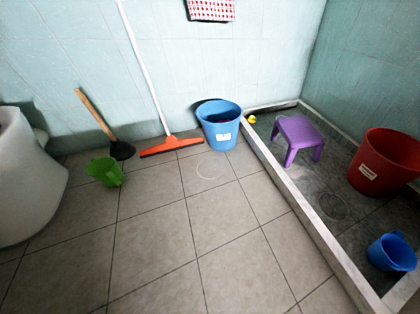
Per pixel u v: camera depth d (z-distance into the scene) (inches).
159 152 40.42
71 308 20.74
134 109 38.52
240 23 36.79
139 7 28.26
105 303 21.31
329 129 50.43
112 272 23.62
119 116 38.05
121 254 25.26
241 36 38.65
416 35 29.14
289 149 35.93
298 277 24.99
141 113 39.82
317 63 49.94
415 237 29.58
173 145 40.87
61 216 28.50
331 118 50.73
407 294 21.45
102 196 31.72
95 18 26.86
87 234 26.84
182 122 46.40
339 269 24.10
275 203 33.67
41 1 23.57
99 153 39.42
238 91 48.04
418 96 31.08
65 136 35.80
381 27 33.36
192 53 36.38
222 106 43.28
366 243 28.12
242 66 43.59
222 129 36.55
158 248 26.23
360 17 36.27
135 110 38.76
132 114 39.04
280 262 26.22
